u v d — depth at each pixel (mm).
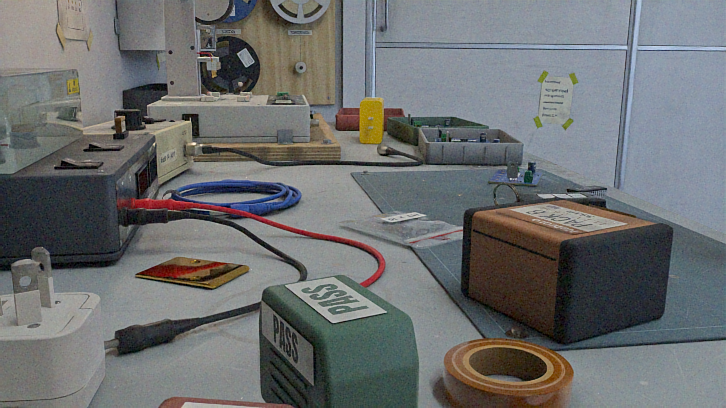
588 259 287
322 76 2021
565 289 287
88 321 243
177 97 853
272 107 803
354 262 414
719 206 2355
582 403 249
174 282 375
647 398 253
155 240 457
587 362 282
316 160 799
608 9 2116
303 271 385
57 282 373
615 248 294
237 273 384
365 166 761
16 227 385
